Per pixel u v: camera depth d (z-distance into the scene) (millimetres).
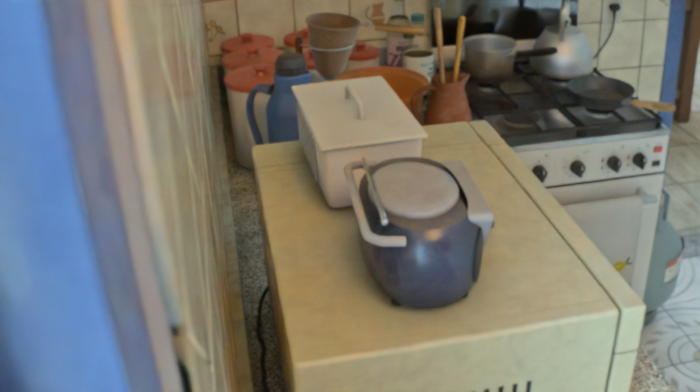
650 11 2425
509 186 1052
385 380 779
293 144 1200
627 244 1961
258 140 1637
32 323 251
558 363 816
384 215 786
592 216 1891
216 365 585
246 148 1762
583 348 813
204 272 604
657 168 1958
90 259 245
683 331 2561
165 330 354
